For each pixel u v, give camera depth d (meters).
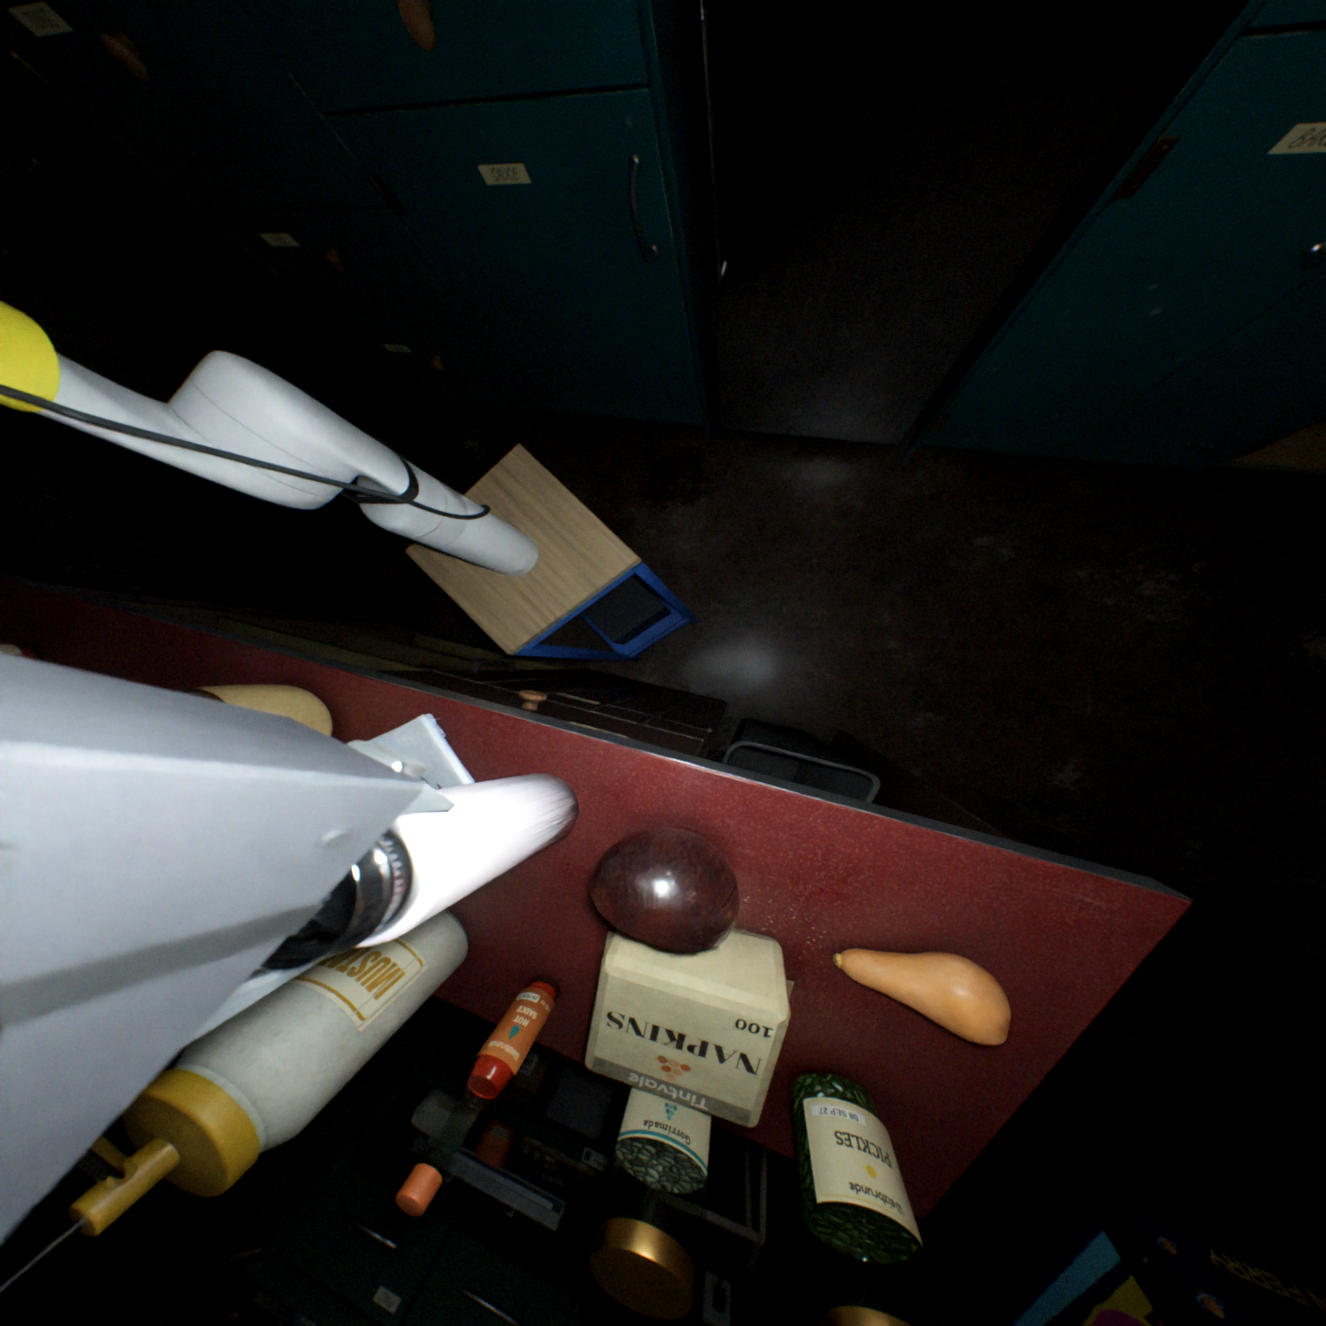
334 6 0.424
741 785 0.330
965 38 0.371
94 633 0.503
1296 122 0.367
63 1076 0.051
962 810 0.504
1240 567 0.902
